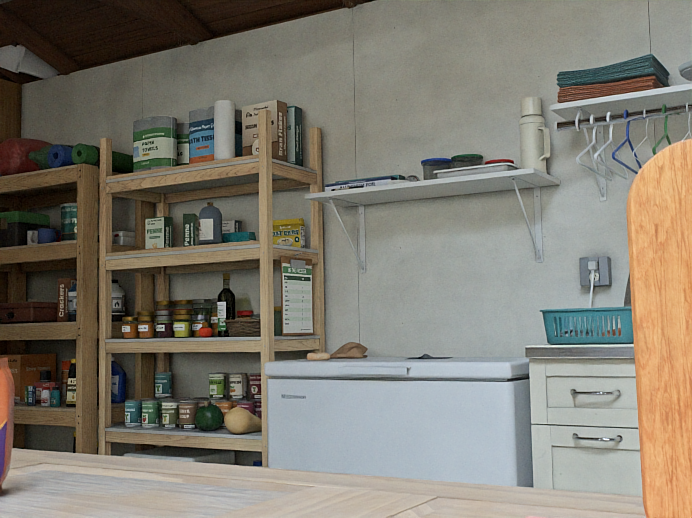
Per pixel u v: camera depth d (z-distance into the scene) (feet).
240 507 3.821
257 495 4.097
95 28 14.474
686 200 2.693
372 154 12.174
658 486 2.647
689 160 2.701
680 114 9.222
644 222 2.705
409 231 11.808
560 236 10.748
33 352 15.435
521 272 10.973
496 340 11.086
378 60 12.218
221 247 11.637
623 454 8.388
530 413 9.385
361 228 12.178
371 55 12.281
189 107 13.937
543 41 11.012
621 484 8.381
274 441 10.384
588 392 8.420
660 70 9.745
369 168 12.185
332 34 12.636
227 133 12.014
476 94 11.433
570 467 8.638
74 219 13.019
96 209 13.051
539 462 8.772
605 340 8.596
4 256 13.647
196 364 13.542
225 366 13.253
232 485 4.341
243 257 11.449
